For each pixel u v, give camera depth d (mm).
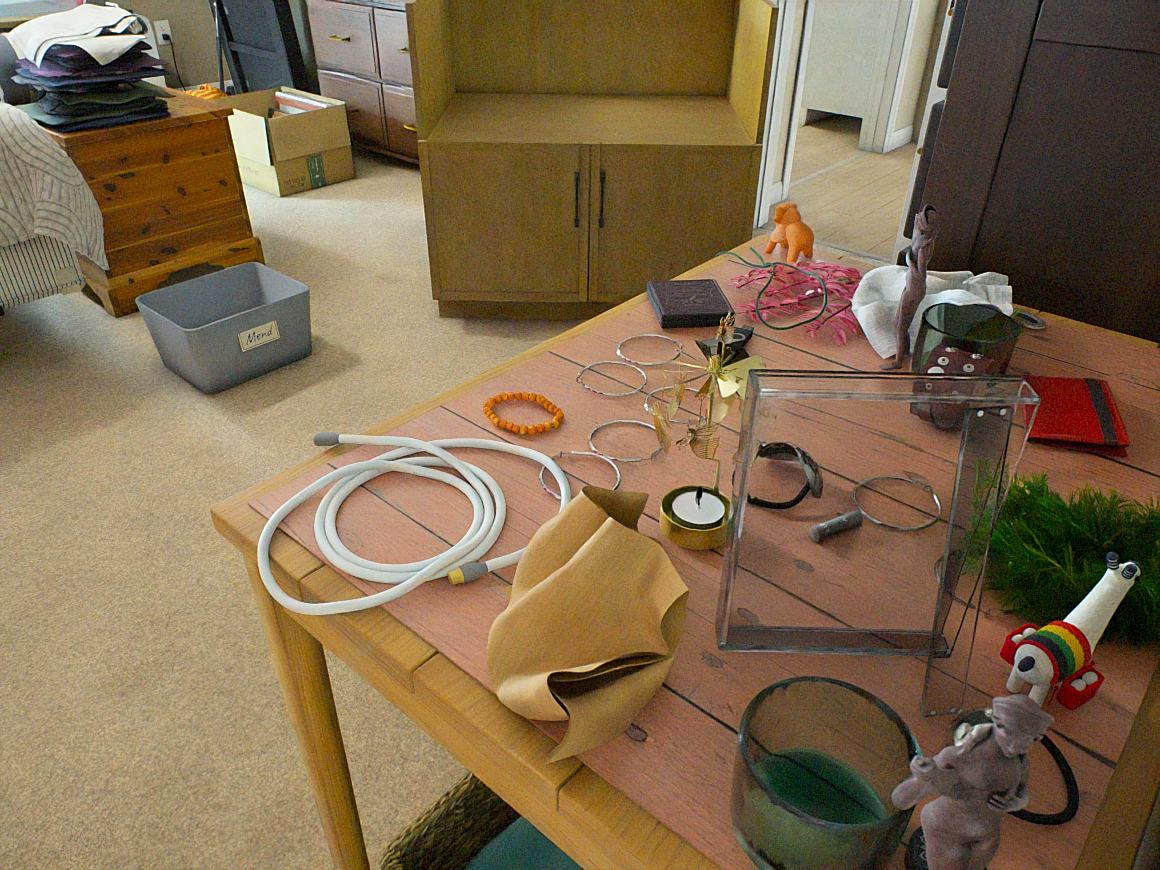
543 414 754
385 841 1201
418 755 1319
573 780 453
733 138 2314
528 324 2583
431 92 2336
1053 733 477
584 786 450
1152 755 469
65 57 2300
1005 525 587
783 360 842
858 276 997
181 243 2671
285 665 708
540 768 458
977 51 935
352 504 645
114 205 2480
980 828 328
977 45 932
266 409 2162
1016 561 574
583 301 2482
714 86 2740
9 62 2491
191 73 4980
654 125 2427
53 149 2097
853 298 903
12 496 1854
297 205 3485
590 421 745
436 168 2279
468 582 570
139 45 2402
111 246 2516
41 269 2212
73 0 4041
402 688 571
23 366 2338
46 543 1725
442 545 606
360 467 662
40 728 1354
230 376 2229
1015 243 996
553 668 494
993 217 1000
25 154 2055
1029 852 419
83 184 2202
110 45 2334
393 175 3842
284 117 3442
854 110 4468
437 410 758
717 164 2265
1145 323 941
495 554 599
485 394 782
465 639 532
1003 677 510
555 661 500
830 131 4576
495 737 475
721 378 545
